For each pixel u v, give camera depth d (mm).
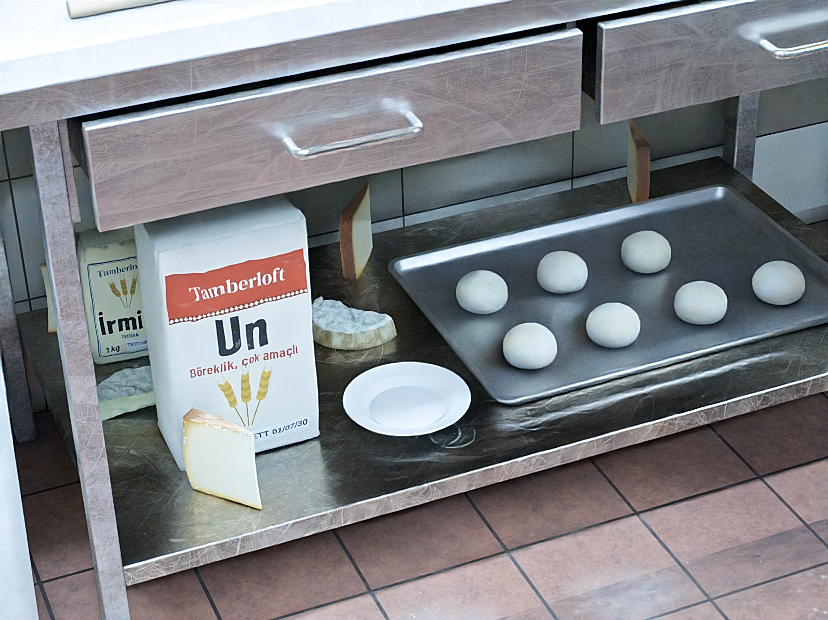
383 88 1896
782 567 2384
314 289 2642
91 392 1972
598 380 2400
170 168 1842
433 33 1910
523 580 2375
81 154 1931
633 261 2638
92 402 1979
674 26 2005
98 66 1746
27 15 1792
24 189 2550
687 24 2010
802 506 2494
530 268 2672
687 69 2041
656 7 2149
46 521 2509
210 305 2155
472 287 2550
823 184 3147
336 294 2628
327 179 1923
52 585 2391
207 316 2161
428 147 1954
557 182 2916
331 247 2748
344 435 2325
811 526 2456
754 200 2842
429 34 1909
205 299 2149
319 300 2564
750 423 2666
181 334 2160
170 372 2184
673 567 2390
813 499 2507
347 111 1892
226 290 2156
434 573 2392
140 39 1749
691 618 2303
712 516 2480
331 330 2496
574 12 1967
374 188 2782
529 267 2675
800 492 2521
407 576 2388
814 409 2693
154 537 2155
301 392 2272
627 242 2650
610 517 2484
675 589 2352
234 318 2176
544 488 2544
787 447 2613
